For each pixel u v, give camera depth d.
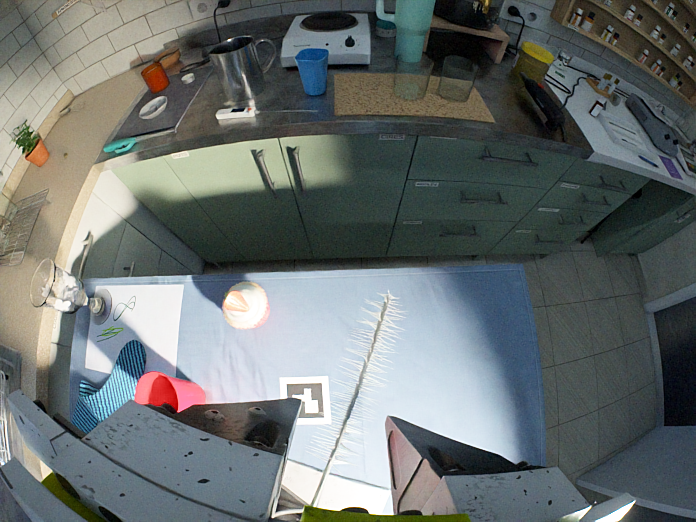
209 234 0.973
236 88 0.506
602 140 0.556
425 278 0.423
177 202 0.760
